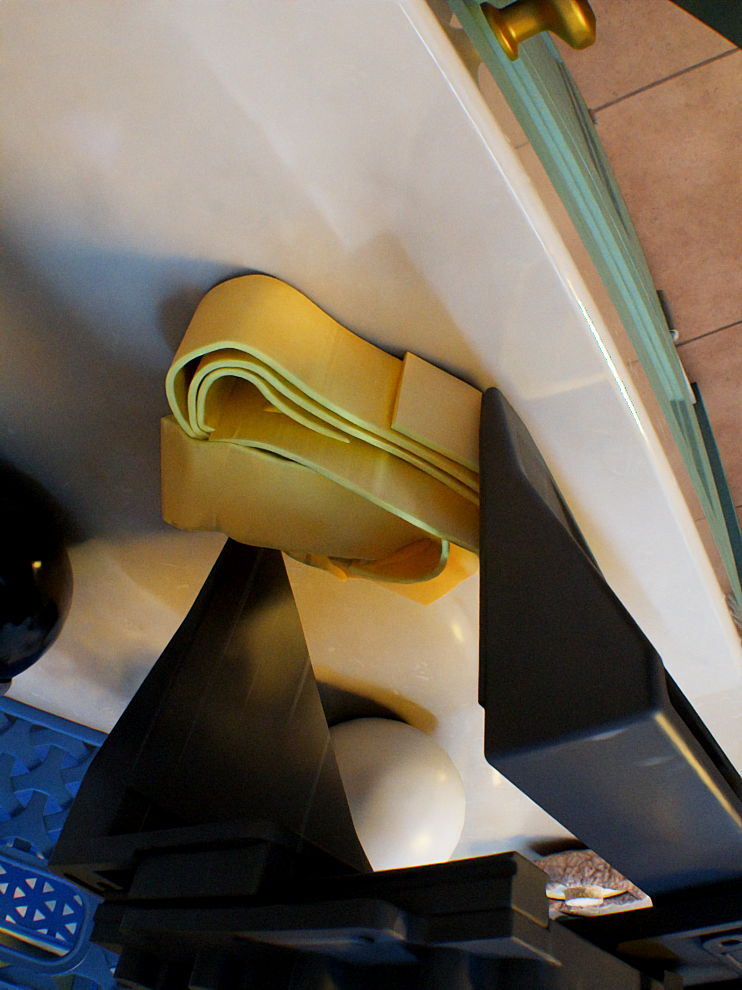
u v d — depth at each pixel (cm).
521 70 23.2
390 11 9.6
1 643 16.1
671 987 8.7
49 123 11.4
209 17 9.9
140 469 17.2
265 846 9.1
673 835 8.5
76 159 11.9
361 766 20.4
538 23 18.5
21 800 36.5
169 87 10.8
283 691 15.8
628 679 7.3
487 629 9.2
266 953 8.7
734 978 11.7
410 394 13.0
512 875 7.3
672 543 16.4
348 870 10.0
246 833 9.3
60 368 15.3
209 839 9.7
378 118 10.8
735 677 19.9
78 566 20.4
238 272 13.2
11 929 41.4
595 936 10.1
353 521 13.3
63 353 15.0
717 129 87.2
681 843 8.7
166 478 14.3
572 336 13.1
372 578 15.0
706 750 11.6
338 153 11.3
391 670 21.7
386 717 23.8
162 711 13.2
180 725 13.4
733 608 19.7
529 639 8.6
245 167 11.7
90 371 15.3
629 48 82.1
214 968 9.1
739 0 16.2
